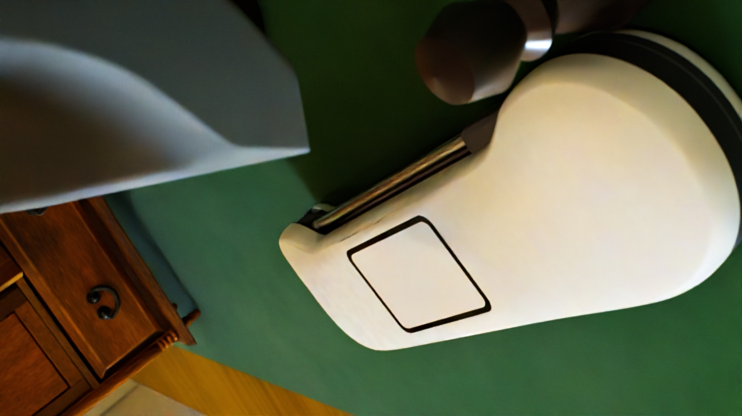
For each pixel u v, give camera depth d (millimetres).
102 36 90
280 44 246
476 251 210
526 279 204
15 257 361
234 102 114
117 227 382
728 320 200
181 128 107
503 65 139
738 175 159
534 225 190
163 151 113
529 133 174
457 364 290
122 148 112
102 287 382
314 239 267
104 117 104
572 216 181
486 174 190
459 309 230
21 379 368
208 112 108
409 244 227
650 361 226
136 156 115
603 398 249
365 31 220
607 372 241
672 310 209
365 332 272
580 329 237
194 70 106
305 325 349
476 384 290
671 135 153
